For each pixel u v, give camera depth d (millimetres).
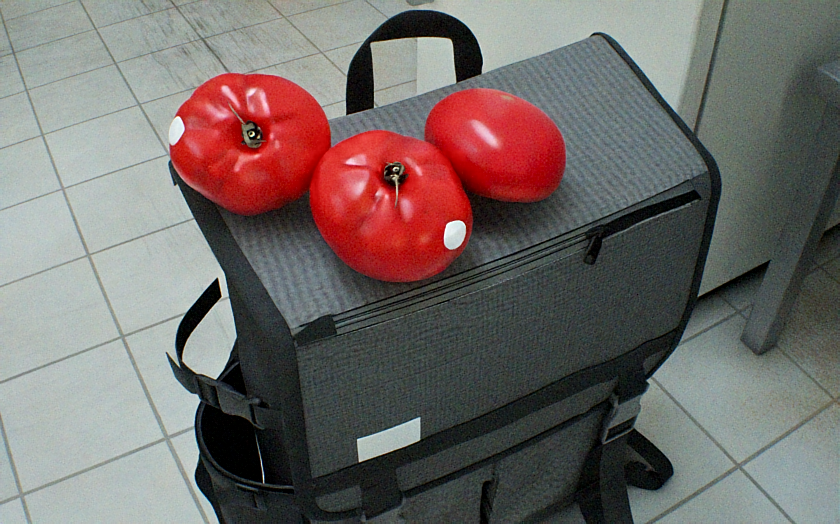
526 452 791
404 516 761
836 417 1072
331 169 540
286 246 584
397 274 534
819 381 1119
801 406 1087
